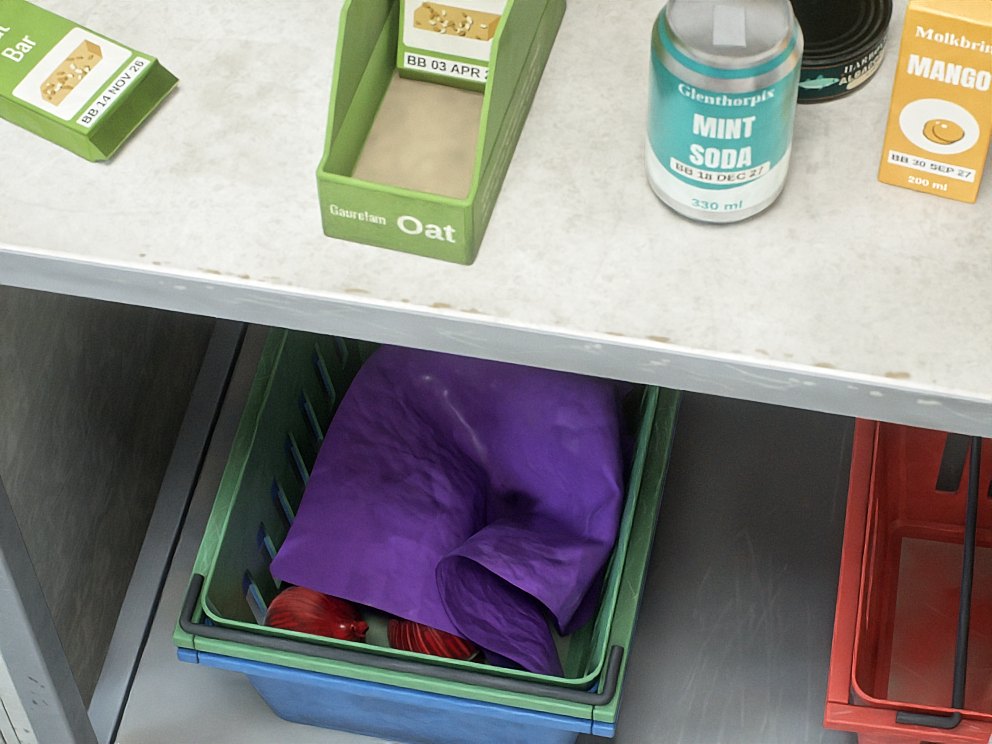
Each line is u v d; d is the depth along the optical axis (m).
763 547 1.799
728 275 1.057
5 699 1.714
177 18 1.156
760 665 1.741
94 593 1.858
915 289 1.051
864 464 1.649
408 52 1.102
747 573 1.786
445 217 1.036
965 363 1.027
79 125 1.089
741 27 0.990
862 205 1.079
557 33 1.144
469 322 1.046
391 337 1.069
